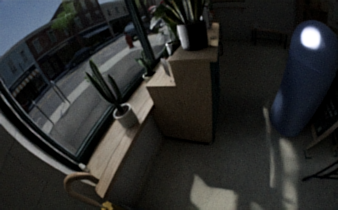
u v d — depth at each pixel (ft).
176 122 3.137
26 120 0.981
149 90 2.556
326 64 1.019
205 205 2.394
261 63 6.031
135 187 2.739
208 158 3.294
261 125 3.478
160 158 3.671
